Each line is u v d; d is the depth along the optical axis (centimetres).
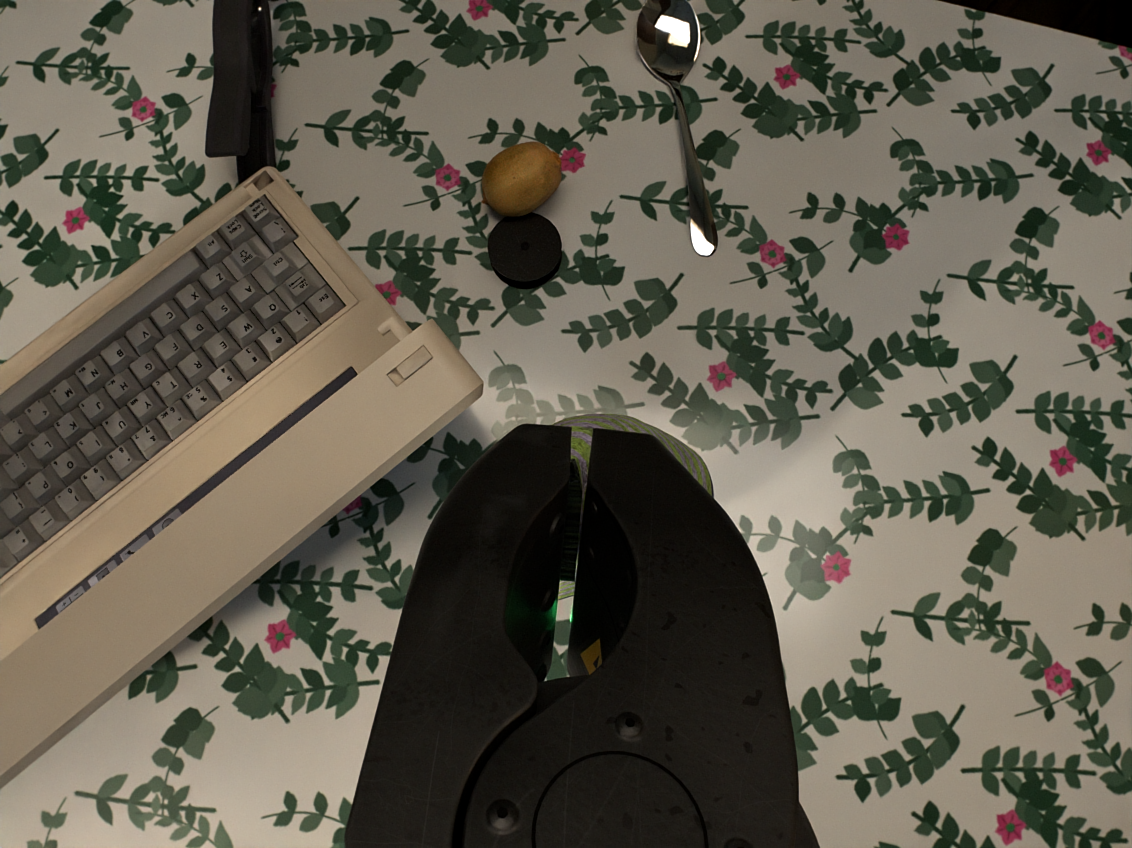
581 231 52.4
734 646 12.4
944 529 48.5
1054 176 53.2
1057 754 45.8
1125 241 52.2
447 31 55.4
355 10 55.8
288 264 46.8
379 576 47.9
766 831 10.1
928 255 52.0
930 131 53.8
